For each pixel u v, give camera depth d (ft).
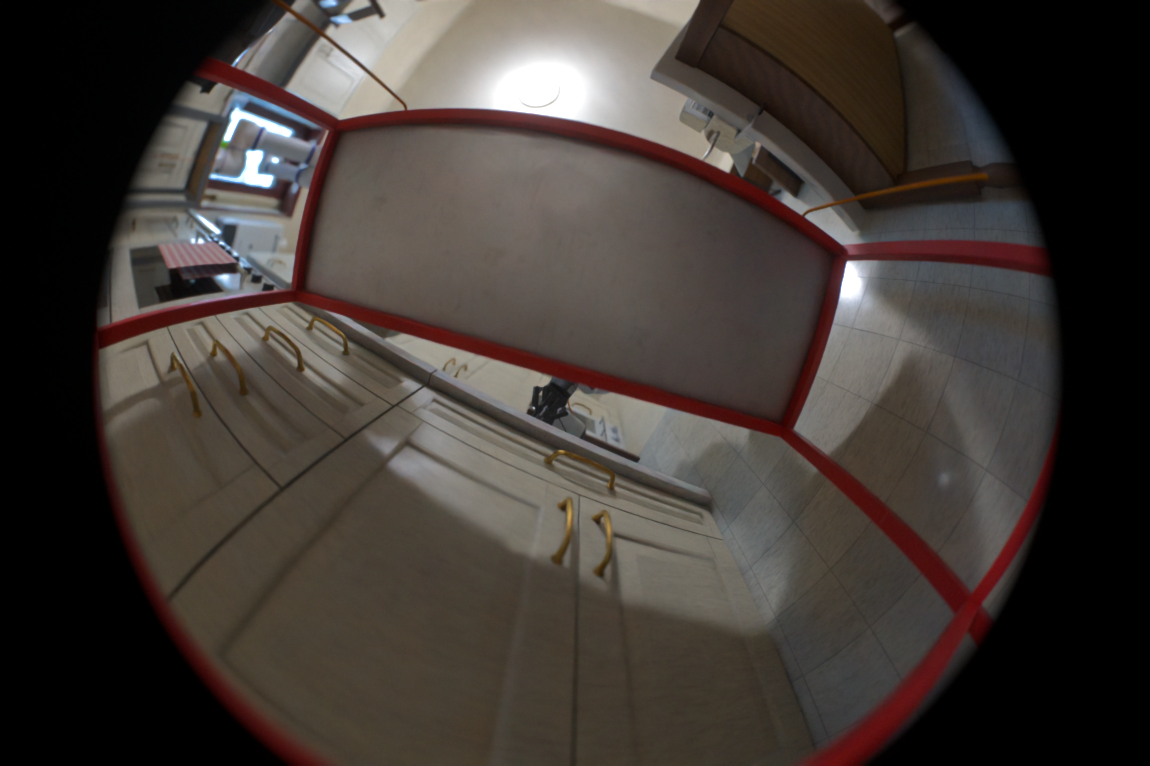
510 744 0.365
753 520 1.874
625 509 1.920
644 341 1.608
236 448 0.661
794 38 0.740
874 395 1.262
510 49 6.069
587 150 1.324
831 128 1.081
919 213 0.938
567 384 2.648
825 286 1.471
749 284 1.500
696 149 7.195
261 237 4.447
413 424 1.649
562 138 1.303
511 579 1.058
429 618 0.703
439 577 0.885
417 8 3.250
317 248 1.446
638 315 1.570
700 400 1.678
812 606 0.978
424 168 1.338
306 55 1.928
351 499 0.964
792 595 1.160
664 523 1.942
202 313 0.656
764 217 1.383
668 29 5.569
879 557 0.766
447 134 1.278
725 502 2.297
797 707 0.509
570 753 0.375
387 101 6.395
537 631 0.847
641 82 6.520
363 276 1.514
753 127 1.455
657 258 1.484
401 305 1.567
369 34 2.934
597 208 1.418
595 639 0.894
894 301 1.223
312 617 0.432
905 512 0.744
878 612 0.567
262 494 0.634
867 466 1.136
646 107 6.831
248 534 0.467
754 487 2.054
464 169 1.351
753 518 1.885
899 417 1.015
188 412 0.504
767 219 1.385
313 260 1.468
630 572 1.378
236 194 3.381
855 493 0.941
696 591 1.362
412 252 1.482
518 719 0.467
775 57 0.849
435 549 0.996
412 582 0.800
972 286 0.531
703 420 3.328
